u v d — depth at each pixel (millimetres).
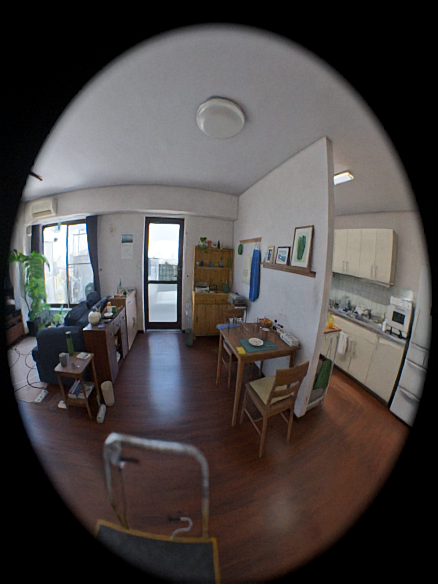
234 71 747
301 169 1532
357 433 1322
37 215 1965
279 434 1527
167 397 1936
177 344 3254
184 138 1568
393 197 1392
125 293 2647
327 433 1436
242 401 2002
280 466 1196
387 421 1308
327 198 1246
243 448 1396
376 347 1782
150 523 724
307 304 1606
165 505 864
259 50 566
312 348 1519
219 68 732
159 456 1224
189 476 1110
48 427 999
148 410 1687
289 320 1901
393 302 1641
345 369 2369
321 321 1453
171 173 2438
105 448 435
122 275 3168
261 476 1130
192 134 1503
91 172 1899
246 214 3024
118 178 2339
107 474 415
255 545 661
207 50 600
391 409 1382
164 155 1892
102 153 1539
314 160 1323
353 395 1913
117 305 2449
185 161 2086
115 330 1982
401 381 1298
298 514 799
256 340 1725
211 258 3654
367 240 2098
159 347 3055
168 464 1174
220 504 926
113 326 1905
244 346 1618
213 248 3482
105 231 2882
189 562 296
